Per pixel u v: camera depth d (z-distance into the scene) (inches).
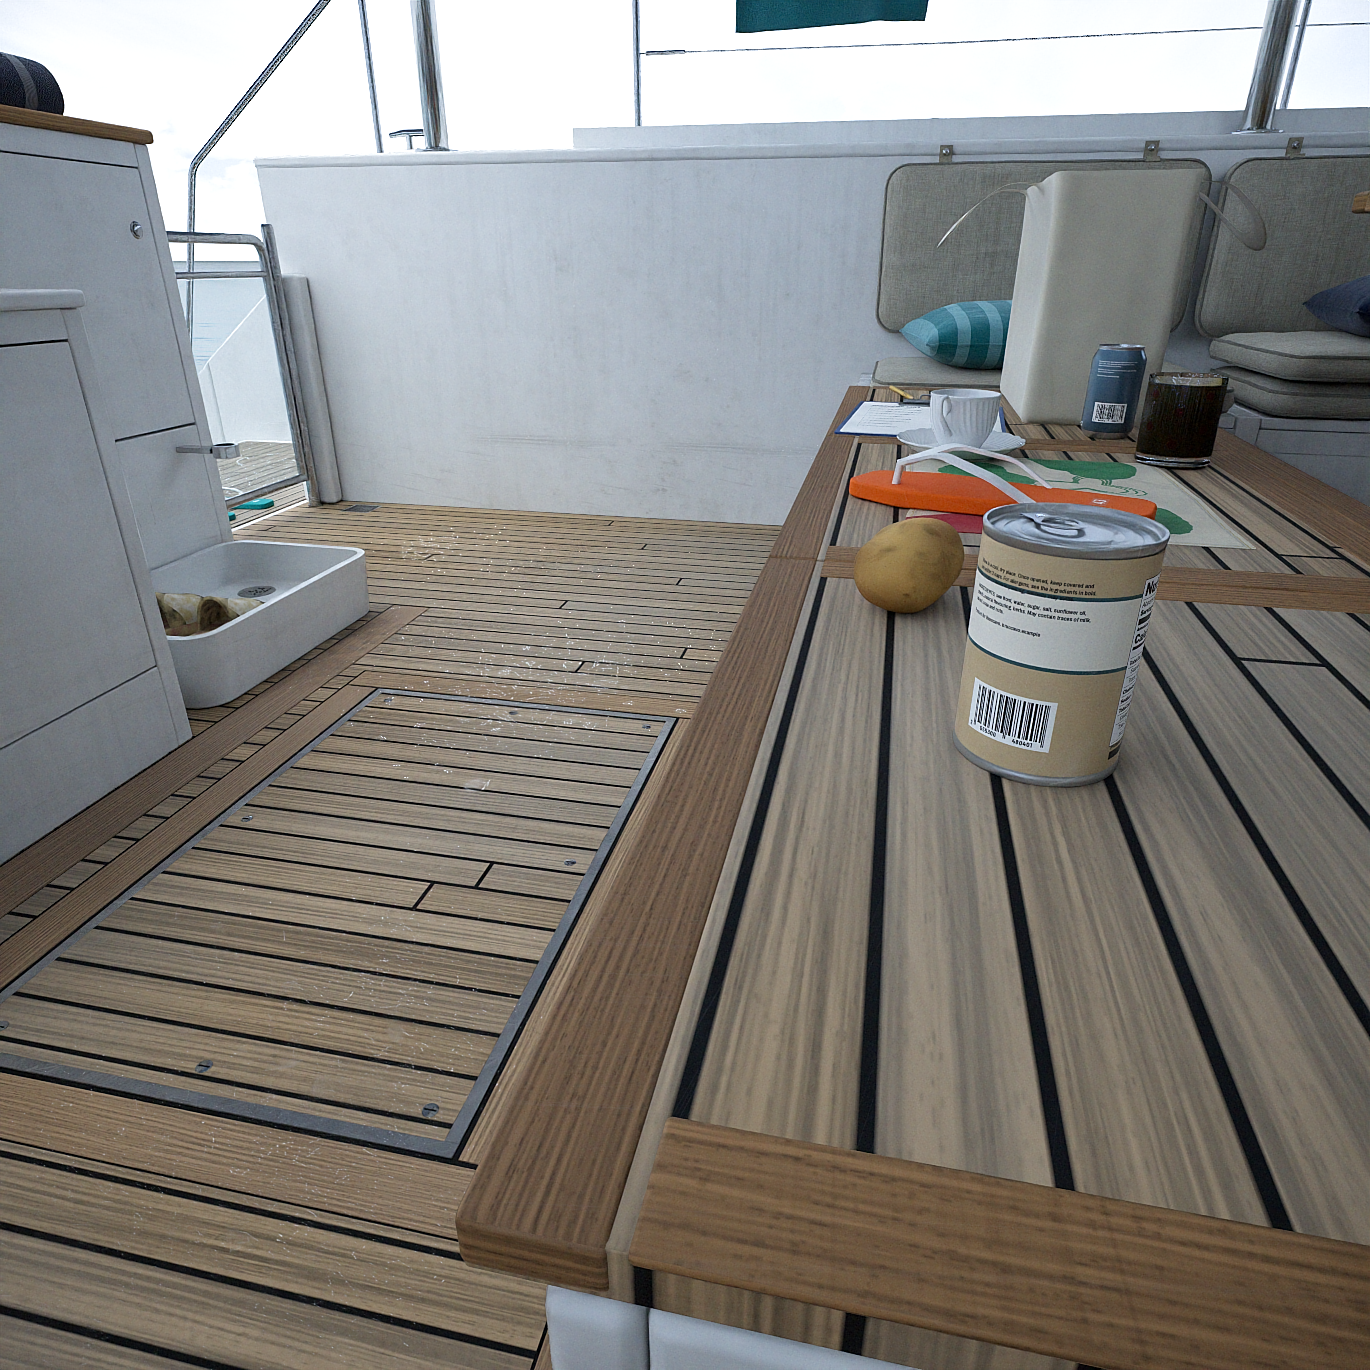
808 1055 10.53
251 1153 28.80
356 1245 26.12
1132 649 15.10
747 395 92.54
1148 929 12.54
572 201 88.40
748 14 81.45
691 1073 10.30
